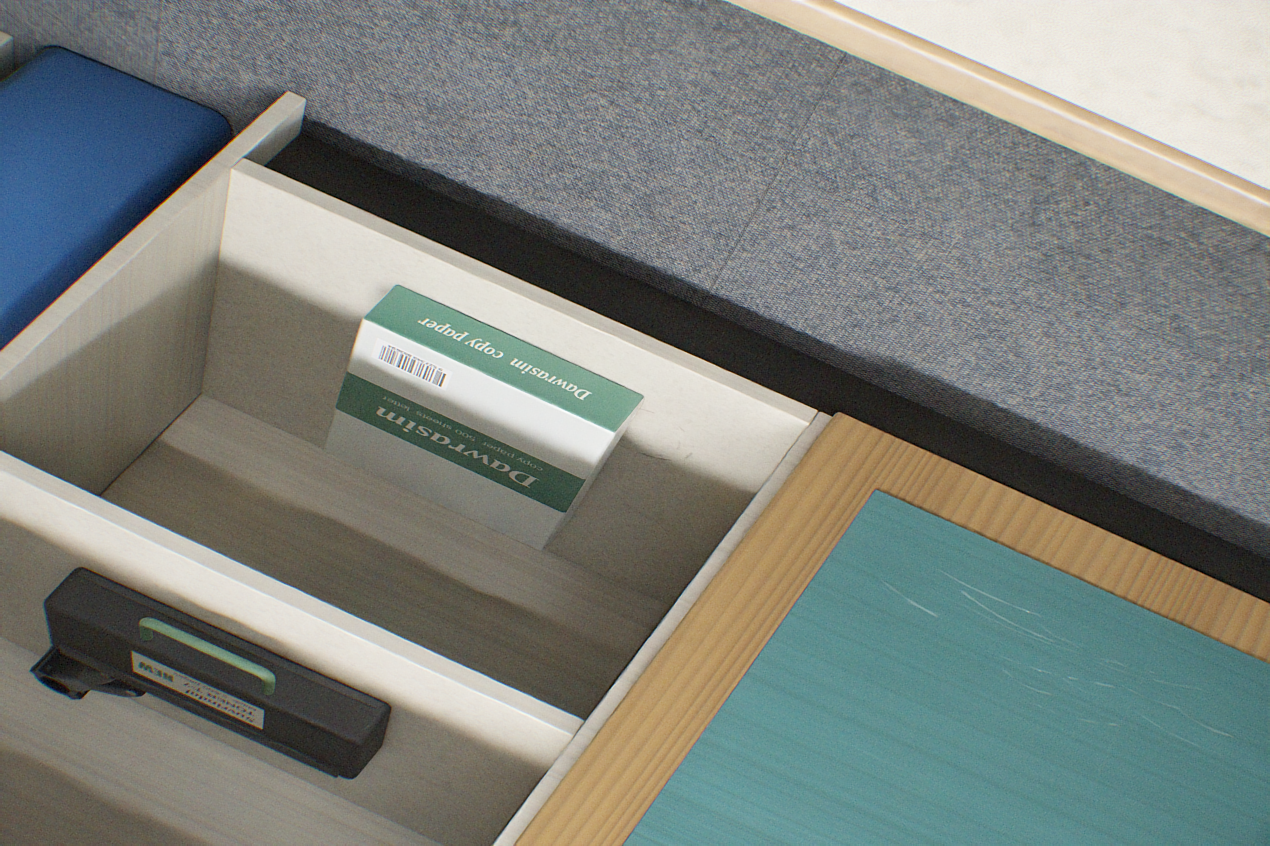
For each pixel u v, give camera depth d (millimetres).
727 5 1429
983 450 1728
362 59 1654
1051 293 1550
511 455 1783
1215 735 1532
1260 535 1700
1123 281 1504
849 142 1500
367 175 1765
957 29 366
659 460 1789
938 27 367
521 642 1969
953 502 1605
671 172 1616
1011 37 362
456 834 1797
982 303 1594
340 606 1954
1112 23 349
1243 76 347
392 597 1969
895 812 1448
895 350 1693
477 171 1721
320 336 1851
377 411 1817
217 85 1769
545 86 1588
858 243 1595
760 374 1728
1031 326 1593
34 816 1782
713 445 1731
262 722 1601
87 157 1744
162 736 1847
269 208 1702
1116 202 1436
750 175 1579
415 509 2027
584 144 1631
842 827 1434
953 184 1492
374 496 2026
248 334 1904
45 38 1816
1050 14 353
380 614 1957
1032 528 1605
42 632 1800
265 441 2037
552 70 1568
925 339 1664
